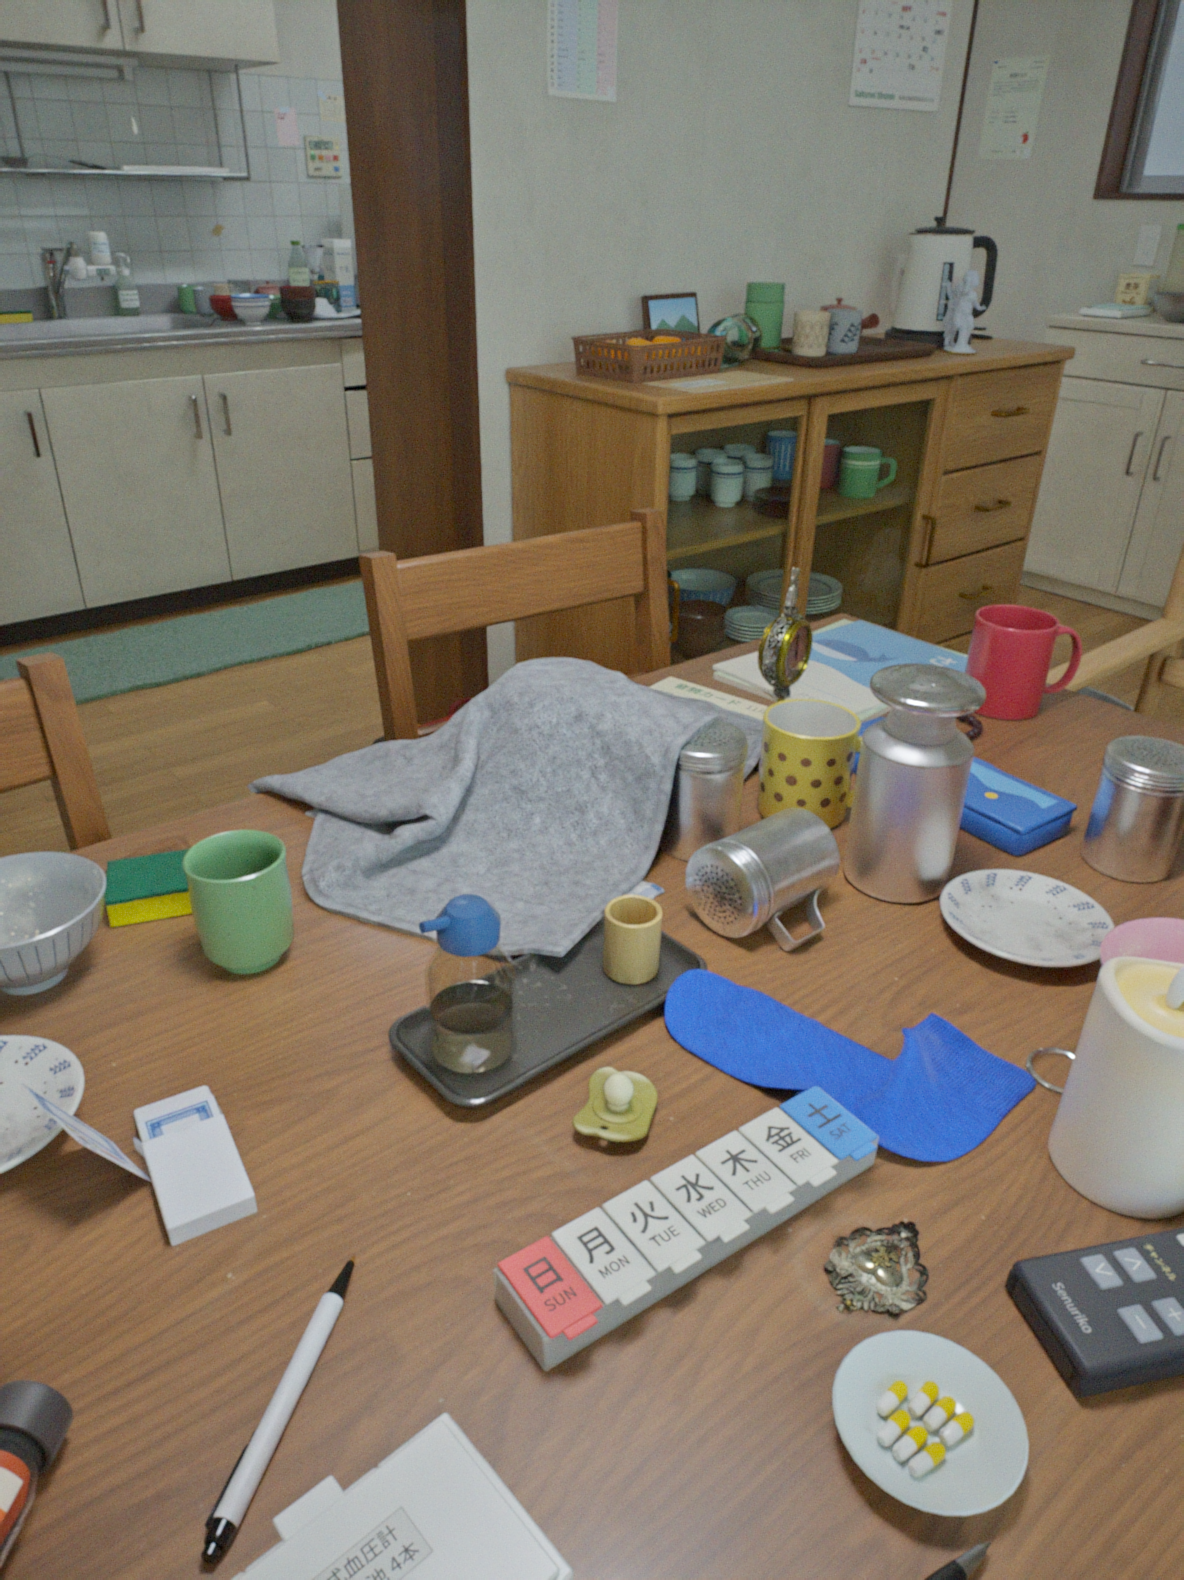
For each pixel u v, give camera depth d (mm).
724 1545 434
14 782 903
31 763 908
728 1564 428
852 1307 526
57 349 2916
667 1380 495
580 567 1309
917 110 2361
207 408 3235
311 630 3308
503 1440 470
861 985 745
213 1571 424
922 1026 691
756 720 1109
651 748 849
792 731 956
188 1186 573
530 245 1906
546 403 1906
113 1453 463
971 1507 433
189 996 727
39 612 3151
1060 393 3464
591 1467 461
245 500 3407
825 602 2373
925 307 2263
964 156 3936
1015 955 749
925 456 2186
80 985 736
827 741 878
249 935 723
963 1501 438
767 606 2419
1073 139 3635
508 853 868
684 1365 501
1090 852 878
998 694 1118
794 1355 506
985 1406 476
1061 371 2358
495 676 2222
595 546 1313
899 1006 726
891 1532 439
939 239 2213
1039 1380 497
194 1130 607
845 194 2324
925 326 2275
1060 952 766
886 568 2380
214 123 3474
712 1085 660
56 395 2969
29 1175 594
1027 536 2528
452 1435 412
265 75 3513
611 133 1922
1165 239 3507
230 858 760
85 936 713
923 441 2219
